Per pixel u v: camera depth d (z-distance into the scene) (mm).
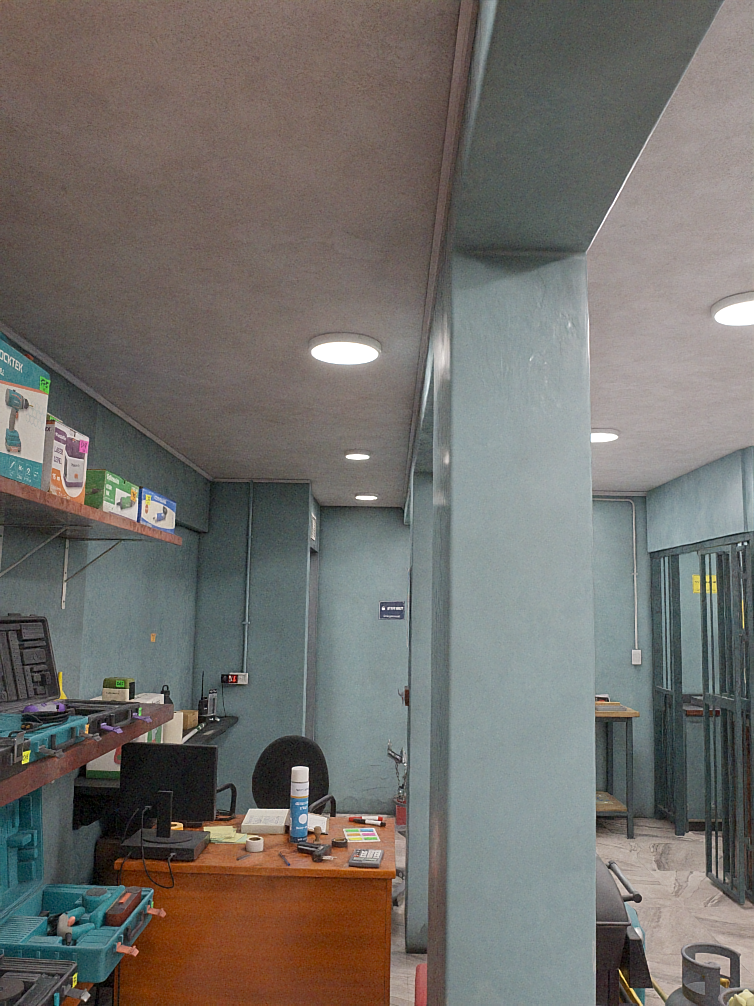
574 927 1294
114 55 1136
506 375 1421
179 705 4576
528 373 1422
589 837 1314
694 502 5295
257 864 2574
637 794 6014
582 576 1372
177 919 2542
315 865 2579
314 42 1107
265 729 4836
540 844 1313
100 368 2708
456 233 1388
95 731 2096
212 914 2544
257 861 2605
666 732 6060
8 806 2268
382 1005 2500
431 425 2862
